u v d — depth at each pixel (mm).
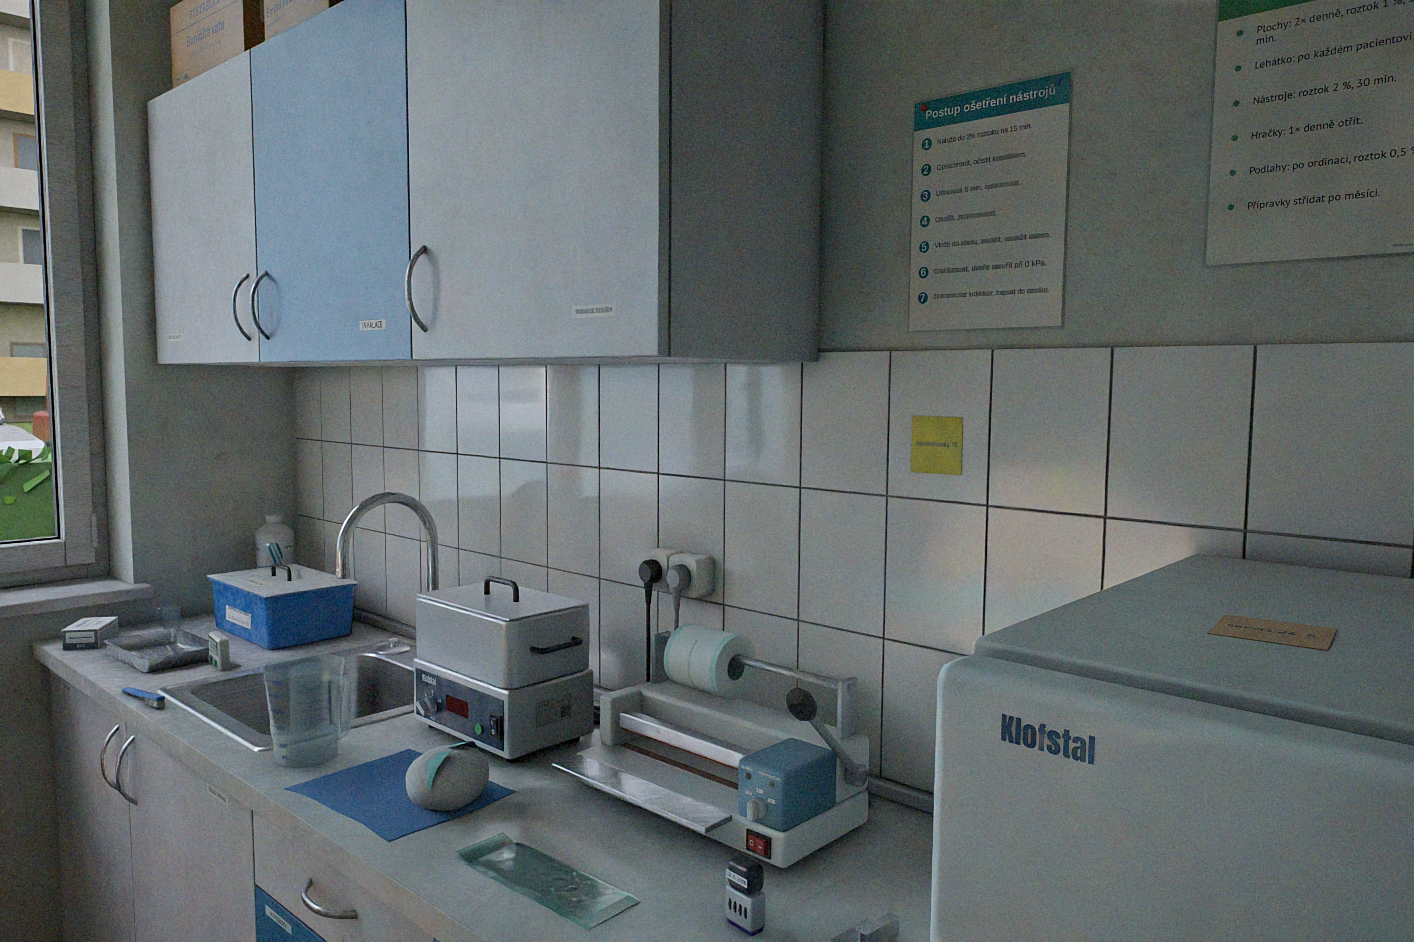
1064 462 1195
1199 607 813
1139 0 1115
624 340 1236
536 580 1914
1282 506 1040
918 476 1332
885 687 1387
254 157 1912
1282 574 959
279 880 1439
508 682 1480
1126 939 590
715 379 1570
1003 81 1229
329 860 1260
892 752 1386
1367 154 977
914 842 1257
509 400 1940
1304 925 525
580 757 1394
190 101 2104
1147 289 1127
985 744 645
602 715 1439
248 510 2524
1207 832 556
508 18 1356
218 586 2270
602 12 1229
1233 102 1055
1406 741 536
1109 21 1138
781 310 1363
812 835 1202
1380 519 982
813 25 1374
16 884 2202
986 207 1251
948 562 1309
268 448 2551
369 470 2325
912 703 1359
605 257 1251
